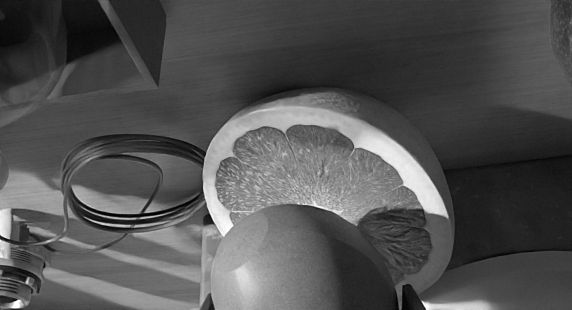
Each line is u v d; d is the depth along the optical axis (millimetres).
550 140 299
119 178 320
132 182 324
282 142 231
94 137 267
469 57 243
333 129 219
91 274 442
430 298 305
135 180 323
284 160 237
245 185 254
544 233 288
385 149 216
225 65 245
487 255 289
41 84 209
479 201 304
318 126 221
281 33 230
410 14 222
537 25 227
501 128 288
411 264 246
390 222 236
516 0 216
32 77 212
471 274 288
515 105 272
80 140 288
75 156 272
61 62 213
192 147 288
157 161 306
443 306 304
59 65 212
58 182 323
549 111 277
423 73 252
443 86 260
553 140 299
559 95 266
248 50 237
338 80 255
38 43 221
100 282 457
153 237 386
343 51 239
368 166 223
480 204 303
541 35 232
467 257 291
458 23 227
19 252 370
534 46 238
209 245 343
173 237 386
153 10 204
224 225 275
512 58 244
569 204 294
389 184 225
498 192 305
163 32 213
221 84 255
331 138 222
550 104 272
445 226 227
